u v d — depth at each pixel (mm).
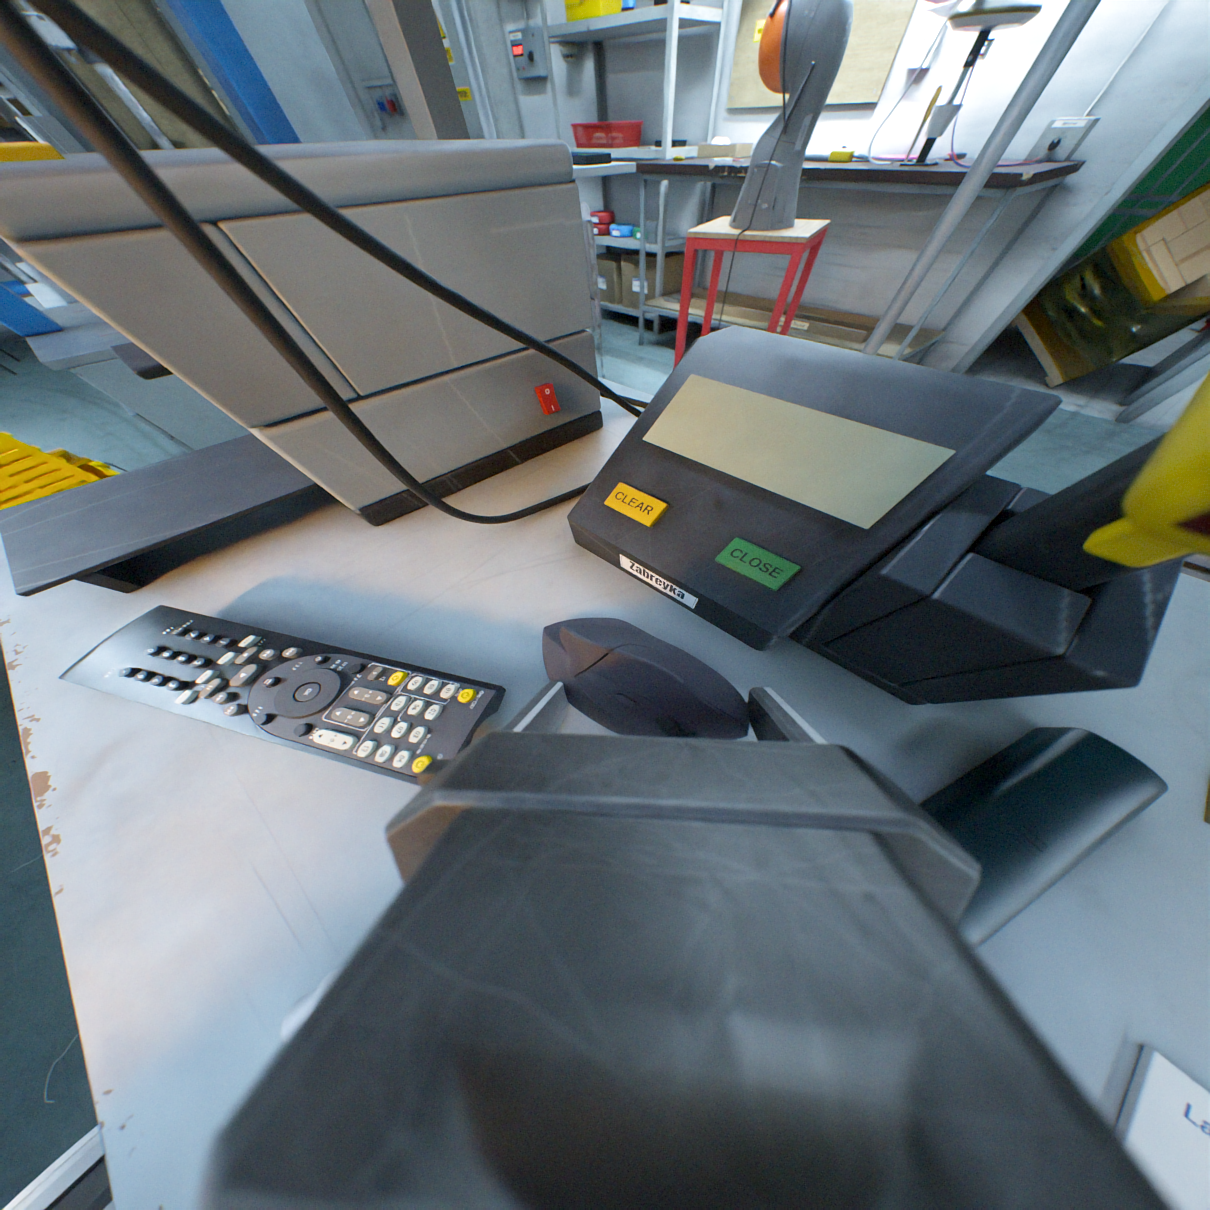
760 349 152
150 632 163
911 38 1278
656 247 2047
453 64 2096
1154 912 118
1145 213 1592
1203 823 133
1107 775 127
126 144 65
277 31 1035
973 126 1335
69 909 124
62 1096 557
